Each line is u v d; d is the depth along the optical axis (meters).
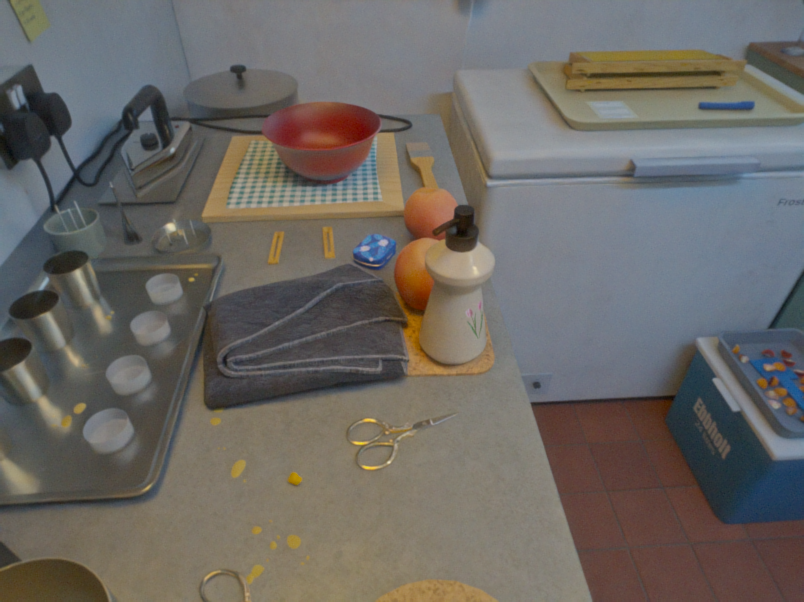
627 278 1.332
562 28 1.542
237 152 0.952
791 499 1.311
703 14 1.544
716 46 1.605
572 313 1.398
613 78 1.329
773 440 1.191
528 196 1.161
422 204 0.708
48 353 0.595
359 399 0.552
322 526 0.451
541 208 1.183
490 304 0.664
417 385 0.566
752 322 1.465
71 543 0.440
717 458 1.378
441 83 1.621
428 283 0.602
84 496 0.451
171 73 1.414
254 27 1.488
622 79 1.324
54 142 0.867
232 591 0.412
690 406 1.486
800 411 1.248
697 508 1.422
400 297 0.668
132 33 1.182
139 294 0.671
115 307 0.652
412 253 0.610
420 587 0.405
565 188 1.154
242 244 0.760
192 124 1.073
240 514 0.459
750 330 1.390
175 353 0.595
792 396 1.270
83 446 0.505
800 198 1.210
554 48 1.577
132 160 0.843
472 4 1.436
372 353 0.561
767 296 1.404
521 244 1.243
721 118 1.154
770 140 1.140
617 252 1.277
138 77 1.204
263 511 0.461
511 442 0.514
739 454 1.291
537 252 1.261
